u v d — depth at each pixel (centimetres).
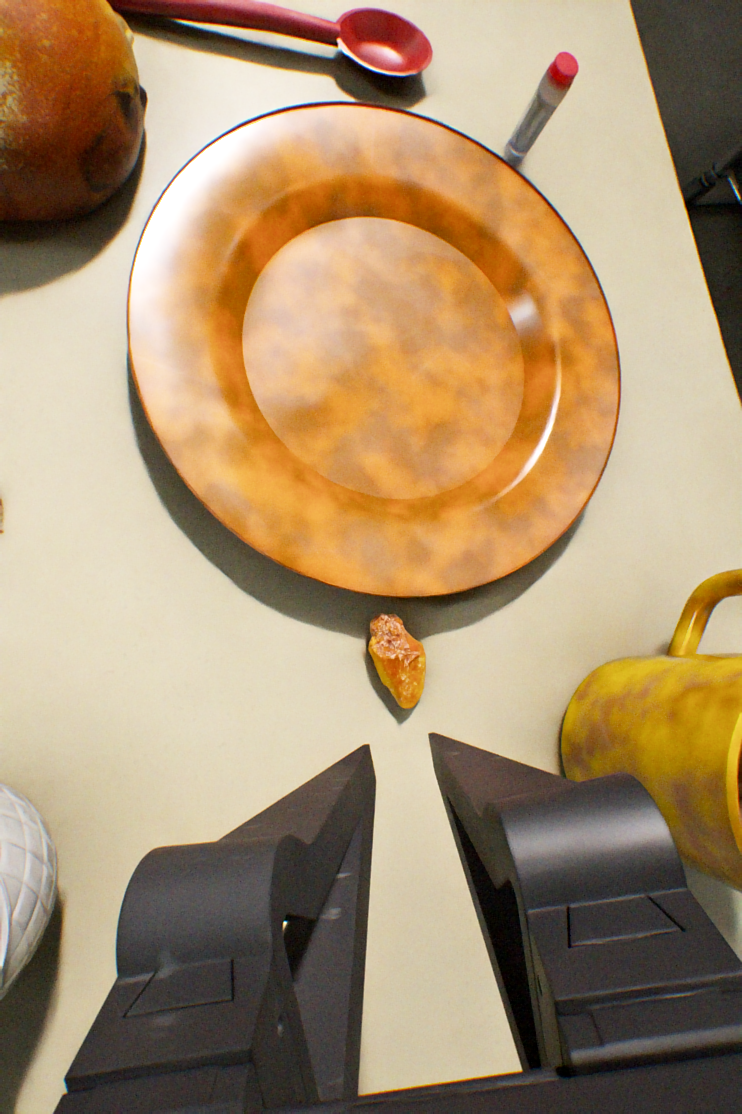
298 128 24.9
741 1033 5.4
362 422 25.4
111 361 23.4
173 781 22.2
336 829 10.7
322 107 25.2
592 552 28.2
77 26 19.7
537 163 30.1
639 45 32.9
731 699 18.5
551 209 27.8
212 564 23.5
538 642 26.9
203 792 22.4
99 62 20.5
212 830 22.4
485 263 27.7
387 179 26.0
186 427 22.2
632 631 28.3
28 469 22.2
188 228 23.2
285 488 23.1
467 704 25.7
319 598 24.5
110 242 24.0
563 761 26.0
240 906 7.3
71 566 22.2
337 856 10.5
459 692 25.6
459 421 26.6
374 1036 23.0
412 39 28.0
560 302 27.5
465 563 24.6
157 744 22.2
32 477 22.2
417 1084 23.2
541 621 27.1
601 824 7.4
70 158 20.8
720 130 137.0
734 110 139.0
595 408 27.2
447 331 27.0
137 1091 5.8
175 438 22.0
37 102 19.4
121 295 23.8
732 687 18.9
